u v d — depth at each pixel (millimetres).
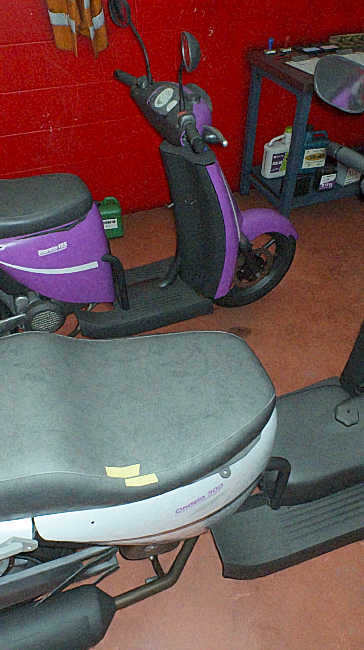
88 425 749
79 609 986
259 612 1290
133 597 1073
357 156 977
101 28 2082
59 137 2388
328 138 3030
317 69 924
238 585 1340
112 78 2286
